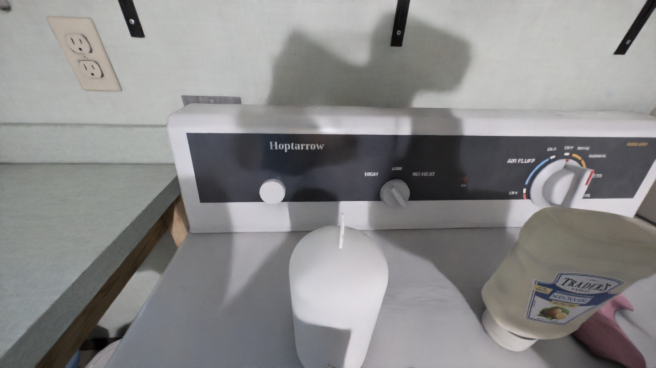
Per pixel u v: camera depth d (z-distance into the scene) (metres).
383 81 0.460
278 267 0.291
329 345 0.156
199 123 0.285
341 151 0.307
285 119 0.295
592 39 0.441
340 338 0.150
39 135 0.462
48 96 0.440
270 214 0.335
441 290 0.271
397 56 0.437
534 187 0.342
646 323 0.246
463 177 0.333
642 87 0.499
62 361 0.297
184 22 0.390
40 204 0.381
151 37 0.398
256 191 0.320
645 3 0.413
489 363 0.210
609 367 0.211
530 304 0.183
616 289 0.161
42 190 0.414
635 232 0.150
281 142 0.297
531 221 0.173
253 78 0.443
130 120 0.473
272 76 0.443
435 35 0.422
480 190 0.343
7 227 0.335
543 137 0.318
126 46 0.403
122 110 0.462
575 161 0.332
